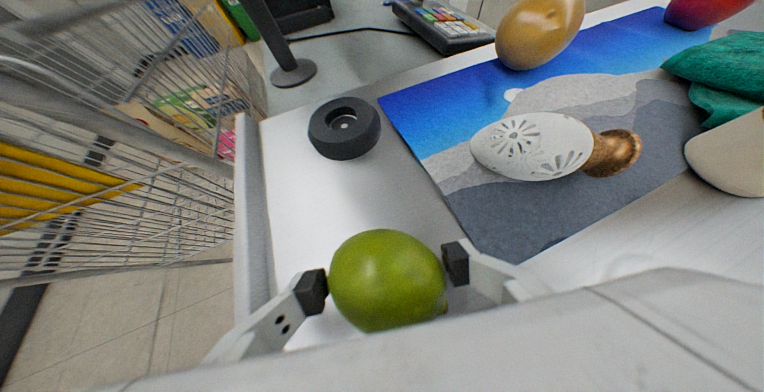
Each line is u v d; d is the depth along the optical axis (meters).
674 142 0.152
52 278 0.350
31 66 0.137
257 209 0.152
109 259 1.047
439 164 0.160
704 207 0.128
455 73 0.222
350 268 0.074
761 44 0.150
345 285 0.072
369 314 0.066
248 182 0.155
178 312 0.884
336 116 0.186
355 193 0.157
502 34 0.181
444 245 0.087
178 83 1.974
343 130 0.164
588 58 0.206
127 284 0.969
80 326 0.885
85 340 0.854
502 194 0.143
